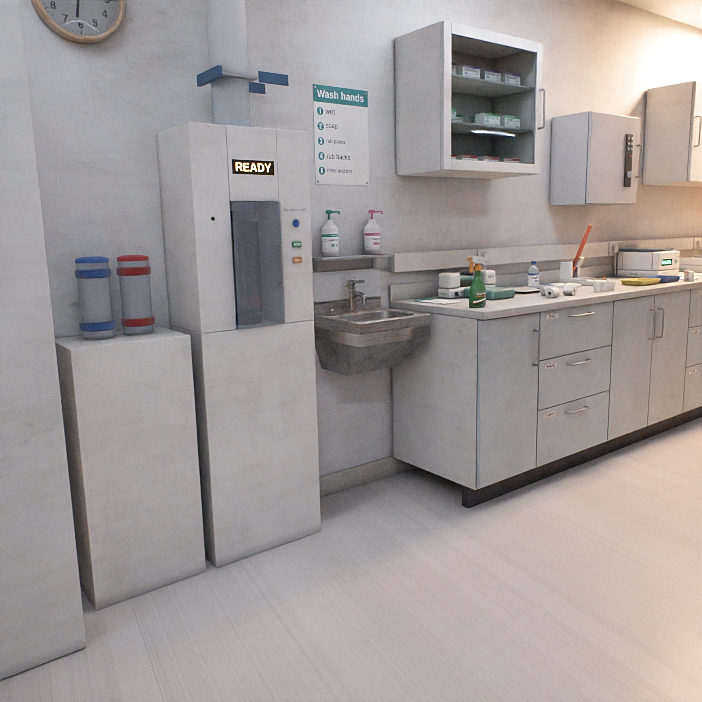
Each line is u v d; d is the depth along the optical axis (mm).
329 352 2894
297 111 2773
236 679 1855
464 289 3239
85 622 2144
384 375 3255
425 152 2952
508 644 1982
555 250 3881
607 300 3263
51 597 1925
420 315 2859
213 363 2353
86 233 2322
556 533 2684
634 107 4278
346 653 1957
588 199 3649
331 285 2977
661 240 4594
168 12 2398
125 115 2352
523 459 3042
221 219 2302
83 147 2280
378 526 2784
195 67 2484
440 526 2770
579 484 3181
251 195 2361
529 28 3577
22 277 1772
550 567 2420
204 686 1830
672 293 3685
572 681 1816
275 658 1942
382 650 1967
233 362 2401
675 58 4502
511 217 3682
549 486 3165
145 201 2433
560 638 2005
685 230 4880
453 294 3216
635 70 4232
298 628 2085
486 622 2094
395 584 2329
